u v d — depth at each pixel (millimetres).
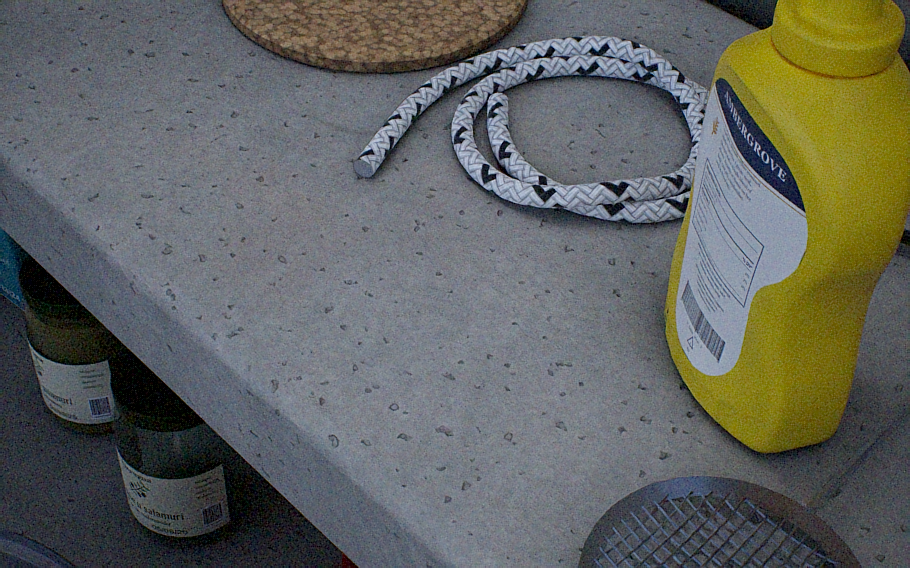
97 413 1074
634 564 477
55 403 1077
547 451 513
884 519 495
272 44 697
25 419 1110
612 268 590
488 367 544
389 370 541
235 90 677
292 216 608
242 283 575
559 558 478
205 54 700
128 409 925
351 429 518
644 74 688
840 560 471
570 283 582
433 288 577
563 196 601
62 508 1046
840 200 427
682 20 741
